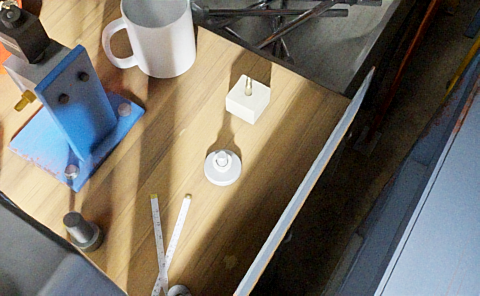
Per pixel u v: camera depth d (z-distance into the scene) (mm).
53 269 171
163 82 623
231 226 534
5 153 574
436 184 450
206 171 556
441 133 790
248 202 547
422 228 430
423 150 852
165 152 576
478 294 404
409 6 967
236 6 1032
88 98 505
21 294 167
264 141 584
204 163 561
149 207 544
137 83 622
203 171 565
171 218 538
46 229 179
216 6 1032
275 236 468
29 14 423
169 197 549
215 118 599
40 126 582
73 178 550
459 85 688
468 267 414
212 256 518
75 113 498
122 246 523
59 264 172
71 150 567
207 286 503
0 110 602
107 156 571
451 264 415
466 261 417
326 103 610
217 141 584
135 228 532
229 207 544
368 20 1016
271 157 574
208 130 591
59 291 174
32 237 176
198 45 652
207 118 598
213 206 545
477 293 404
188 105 607
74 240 505
